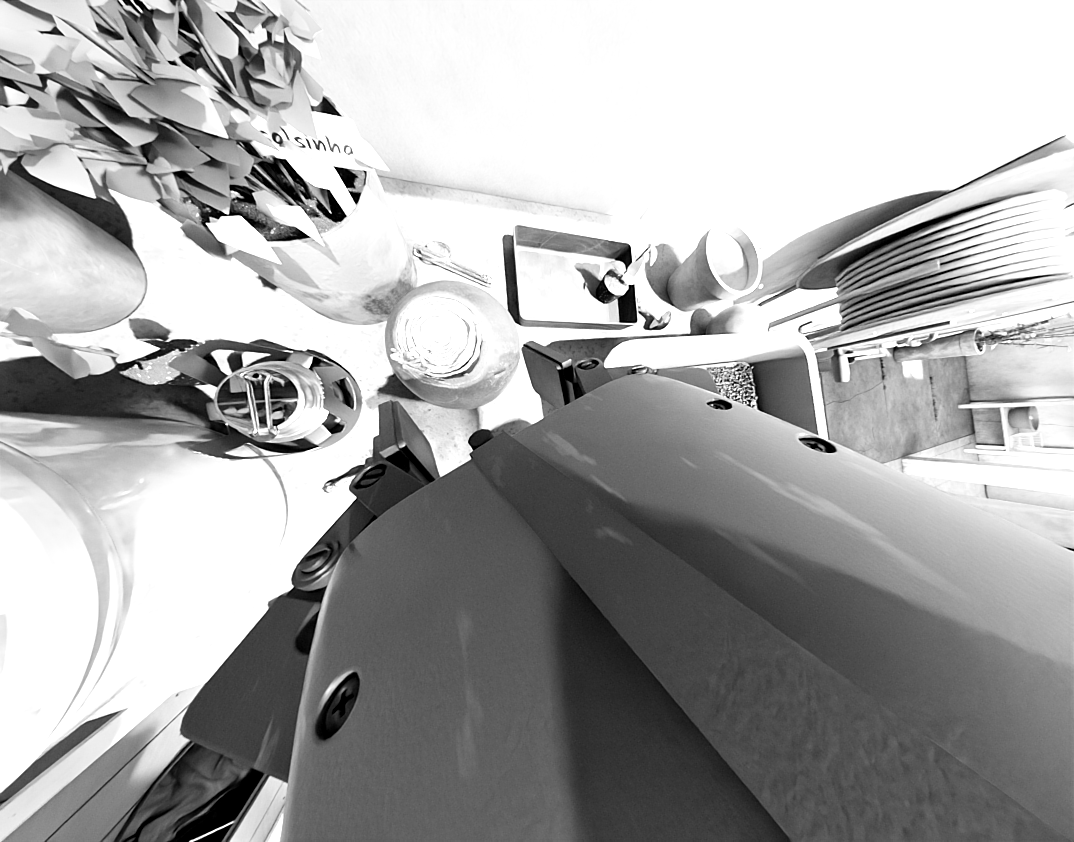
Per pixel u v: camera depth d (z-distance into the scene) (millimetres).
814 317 1085
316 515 243
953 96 268
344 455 253
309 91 114
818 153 316
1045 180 343
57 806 396
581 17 185
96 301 188
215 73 105
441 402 213
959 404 2657
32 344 144
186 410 218
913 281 420
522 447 57
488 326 199
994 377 2613
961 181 392
